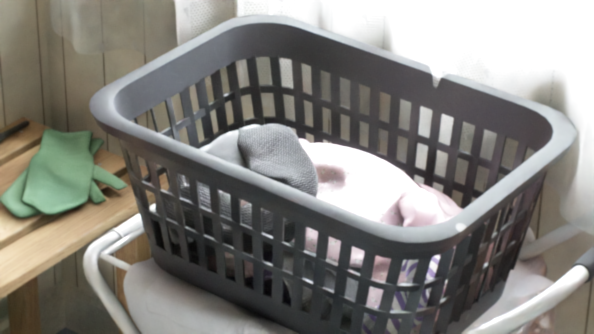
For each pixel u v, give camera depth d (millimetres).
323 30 2359
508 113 2208
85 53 2814
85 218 2580
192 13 2631
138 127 2123
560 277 2410
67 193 2607
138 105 2245
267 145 2220
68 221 2572
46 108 2913
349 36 2463
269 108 2615
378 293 2118
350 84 2344
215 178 2060
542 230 2395
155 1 2604
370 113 2337
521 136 2205
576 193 2334
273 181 2022
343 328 2136
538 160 2072
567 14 2198
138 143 2116
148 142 2100
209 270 2198
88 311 3068
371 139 2348
